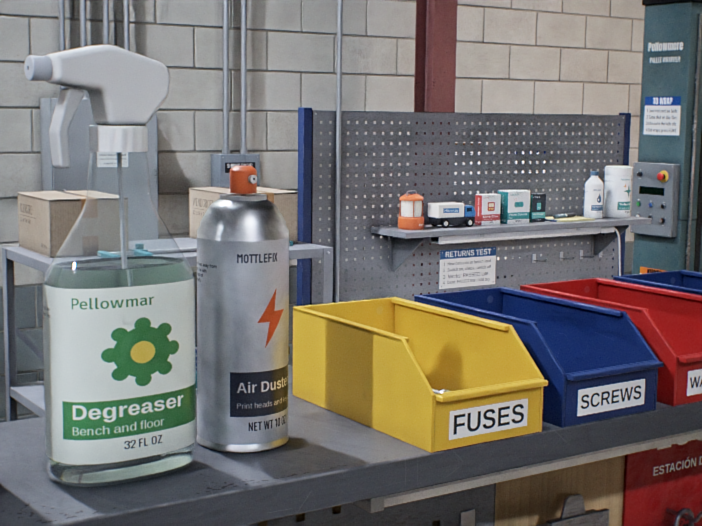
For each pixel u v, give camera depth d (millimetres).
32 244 3383
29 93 5148
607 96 7154
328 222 4069
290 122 5913
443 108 5876
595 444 887
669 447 1289
